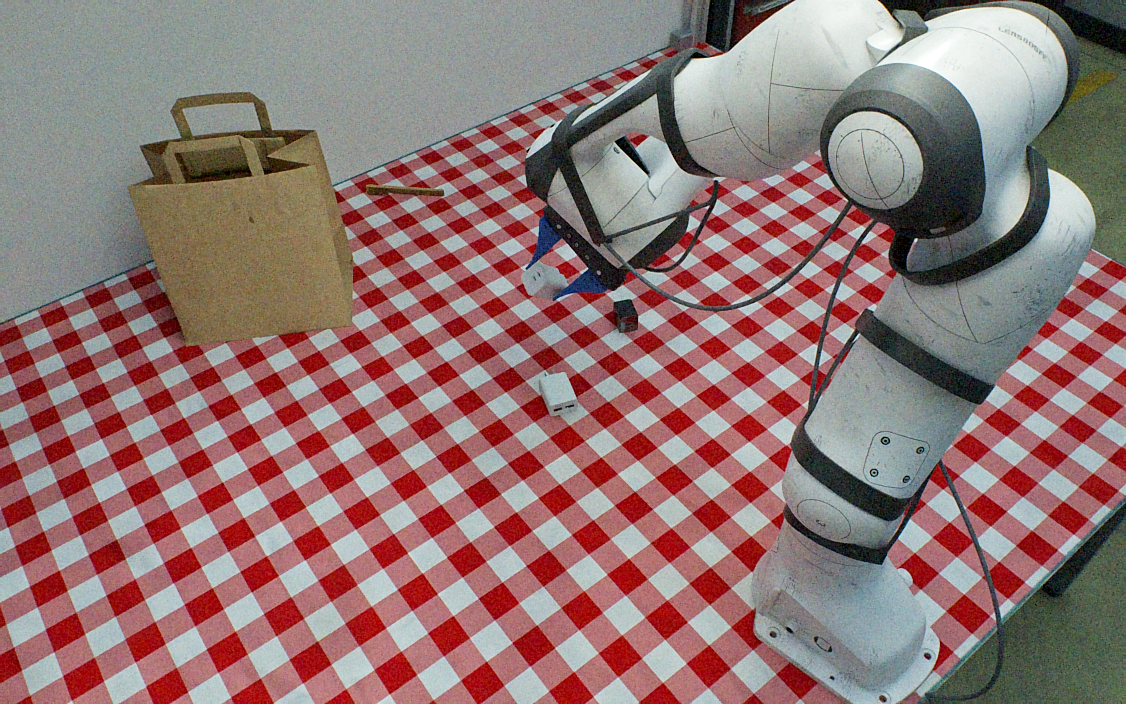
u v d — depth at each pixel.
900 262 0.665
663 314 1.403
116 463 1.215
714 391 1.288
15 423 1.269
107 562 1.108
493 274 1.477
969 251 0.600
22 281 1.398
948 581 1.069
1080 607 1.874
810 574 0.939
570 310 1.413
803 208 1.588
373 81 1.585
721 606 1.052
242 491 1.179
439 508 1.155
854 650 0.942
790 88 0.640
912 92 0.529
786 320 1.388
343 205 1.618
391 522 1.141
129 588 1.082
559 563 1.096
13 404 1.294
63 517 1.155
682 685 0.986
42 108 1.268
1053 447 1.207
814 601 0.954
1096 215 2.801
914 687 0.970
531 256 1.508
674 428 1.241
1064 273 0.590
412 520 1.143
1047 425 1.234
